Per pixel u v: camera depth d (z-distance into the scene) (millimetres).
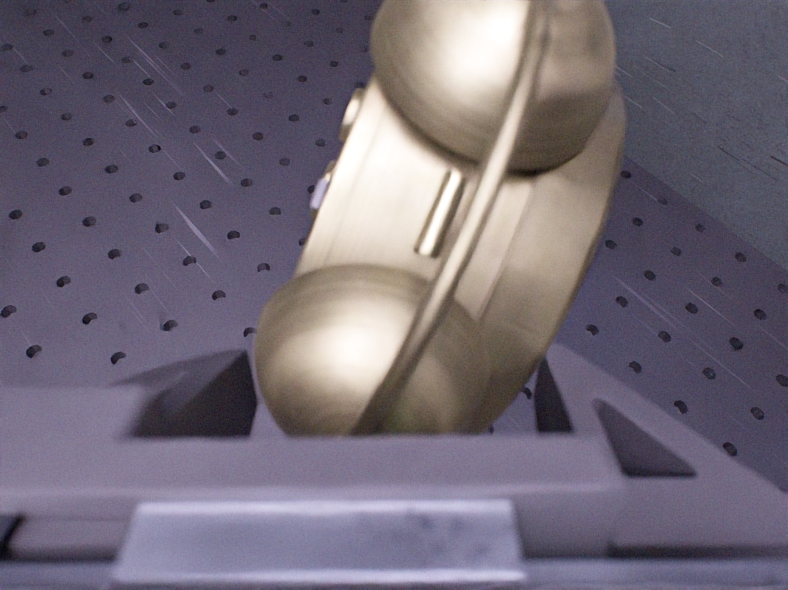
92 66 661
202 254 536
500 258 108
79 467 61
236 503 60
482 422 125
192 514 59
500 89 91
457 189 96
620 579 58
